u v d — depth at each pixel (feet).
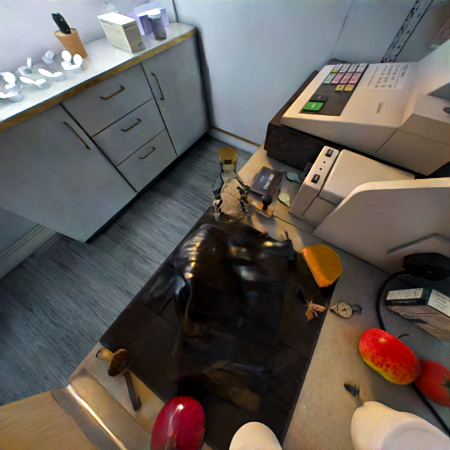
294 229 1.359
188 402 0.791
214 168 5.067
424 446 0.658
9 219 3.317
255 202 1.478
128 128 3.231
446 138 0.971
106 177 3.409
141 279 3.598
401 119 1.075
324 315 1.077
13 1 2.307
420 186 0.685
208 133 5.679
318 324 1.054
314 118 1.261
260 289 1.116
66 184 2.896
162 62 3.278
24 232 3.607
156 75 3.297
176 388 0.917
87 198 3.292
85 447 0.719
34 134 2.317
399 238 0.926
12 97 2.150
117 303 3.385
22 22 2.434
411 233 0.863
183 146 4.825
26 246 3.706
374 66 1.550
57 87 2.357
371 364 0.864
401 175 1.081
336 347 1.004
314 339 1.019
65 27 2.491
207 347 0.914
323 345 1.008
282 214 1.423
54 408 0.777
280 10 2.702
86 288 3.514
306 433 0.843
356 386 0.924
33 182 2.535
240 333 1.004
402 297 1.003
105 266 3.723
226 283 1.055
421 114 0.958
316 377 0.941
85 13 2.881
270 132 1.529
